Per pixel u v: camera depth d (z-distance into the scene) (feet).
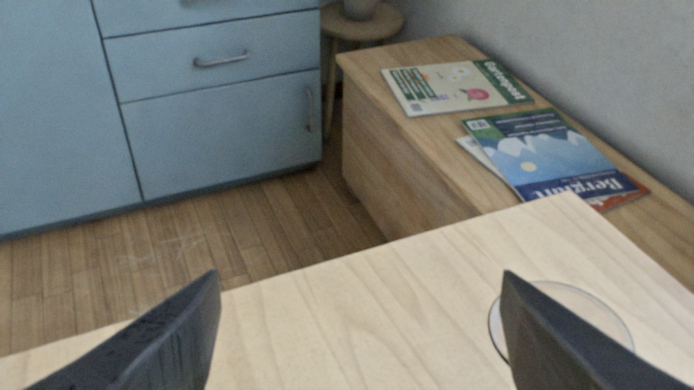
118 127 4.941
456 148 4.024
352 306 1.674
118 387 0.273
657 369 0.282
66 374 0.280
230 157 5.560
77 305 4.802
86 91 4.660
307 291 1.716
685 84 3.552
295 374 1.498
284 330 1.605
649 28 3.690
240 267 5.158
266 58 5.115
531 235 1.918
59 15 4.267
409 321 1.636
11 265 5.139
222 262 5.202
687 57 3.499
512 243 1.887
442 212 4.132
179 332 0.334
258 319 1.633
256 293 1.707
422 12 6.187
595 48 4.129
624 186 3.653
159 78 4.835
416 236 1.906
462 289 1.731
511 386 1.481
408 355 1.548
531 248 1.871
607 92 4.123
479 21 5.302
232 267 5.156
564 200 2.062
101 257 5.229
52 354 1.536
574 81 4.391
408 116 4.317
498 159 3.859
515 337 0.371
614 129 4.145
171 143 5.226
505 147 3.969
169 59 4.777
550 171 3.764
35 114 4.607
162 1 4.494
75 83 4.590
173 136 5.193
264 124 5.499
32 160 4.812
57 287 4.950
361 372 1.506
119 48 4.569
